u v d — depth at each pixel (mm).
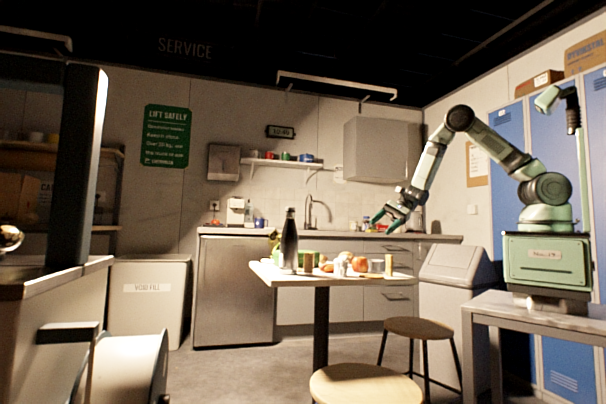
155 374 812
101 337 906
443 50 9256
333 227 3334
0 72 861
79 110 902
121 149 2827
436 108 3534
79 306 913
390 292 2819
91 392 754
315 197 3315
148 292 2318
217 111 3147
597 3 7440
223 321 2390
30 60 883
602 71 1601
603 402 1515
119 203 2785
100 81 939
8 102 2689
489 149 1108
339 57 10173
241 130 3191
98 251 2754
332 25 8455
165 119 3007
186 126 3051
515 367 1949
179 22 8319
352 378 976
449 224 3236
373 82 12059
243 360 2206
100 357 826
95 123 920
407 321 1616
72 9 5757
